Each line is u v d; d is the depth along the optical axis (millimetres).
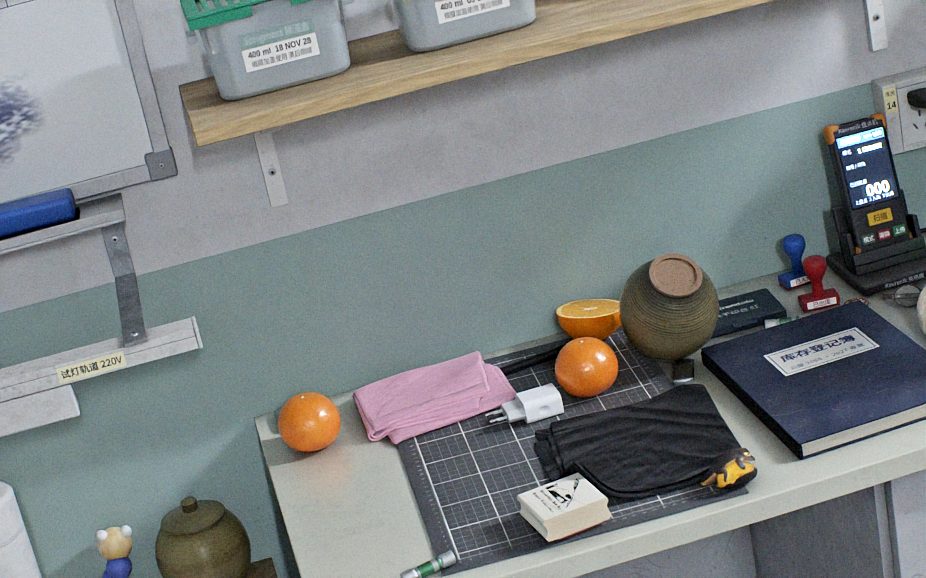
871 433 1834
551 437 1963
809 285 2197
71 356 1902
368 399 2110
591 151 2158
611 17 1926
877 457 1793
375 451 2028
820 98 2195
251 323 2137
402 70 1896
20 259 2058
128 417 2142
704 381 2023
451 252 2160
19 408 1893
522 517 1826
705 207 2209
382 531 1861
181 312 2116
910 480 1815
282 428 2041
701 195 2203
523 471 1913
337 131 2088
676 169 2186
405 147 2110
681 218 2207
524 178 2150
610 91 2140
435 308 2178
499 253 2173
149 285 2098
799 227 2243
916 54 2205
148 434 2154
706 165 2192
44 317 2084
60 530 2169
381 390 2127
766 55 2165
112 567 2144
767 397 1916
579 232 2186
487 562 1760
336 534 1874
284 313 2142
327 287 2143
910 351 1943
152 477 2172
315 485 1982
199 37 2022
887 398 1859
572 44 1901
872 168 2156
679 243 2217
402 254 2149
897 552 1842
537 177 2153
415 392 2105
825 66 2185
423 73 1878
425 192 2132
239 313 2131
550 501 1783
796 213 2236
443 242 2155
